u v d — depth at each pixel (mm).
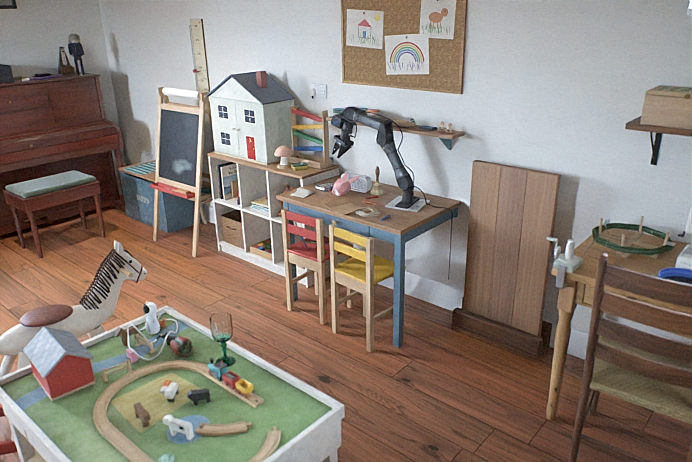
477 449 2345
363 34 3248
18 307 3525
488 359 2937
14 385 2079
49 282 3843
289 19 3608
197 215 4113
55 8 4810
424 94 3113
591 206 2687
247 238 4046
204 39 4227
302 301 3544
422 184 3301
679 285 1686
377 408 2593
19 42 4663
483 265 3044
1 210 4493
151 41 4698
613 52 2430
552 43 2585
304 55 3615
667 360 2149
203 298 3599
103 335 2353
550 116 2690
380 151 3436
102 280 2538
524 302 2944
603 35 2436
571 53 2544
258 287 3730
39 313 2377
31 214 4085
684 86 2294
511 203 2826
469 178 3082
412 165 3309
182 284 3786
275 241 3842
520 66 2714
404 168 3059
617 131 2513
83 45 5053
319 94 3617
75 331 2453
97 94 4860
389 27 3120
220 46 4134
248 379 2092
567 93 2607
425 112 3143
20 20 4632
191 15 4250
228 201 4092
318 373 2847
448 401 2632
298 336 3169
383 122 3004
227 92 3742
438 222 3074
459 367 2876
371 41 3226
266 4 3703
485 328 3090
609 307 1866
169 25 4468
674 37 2268
